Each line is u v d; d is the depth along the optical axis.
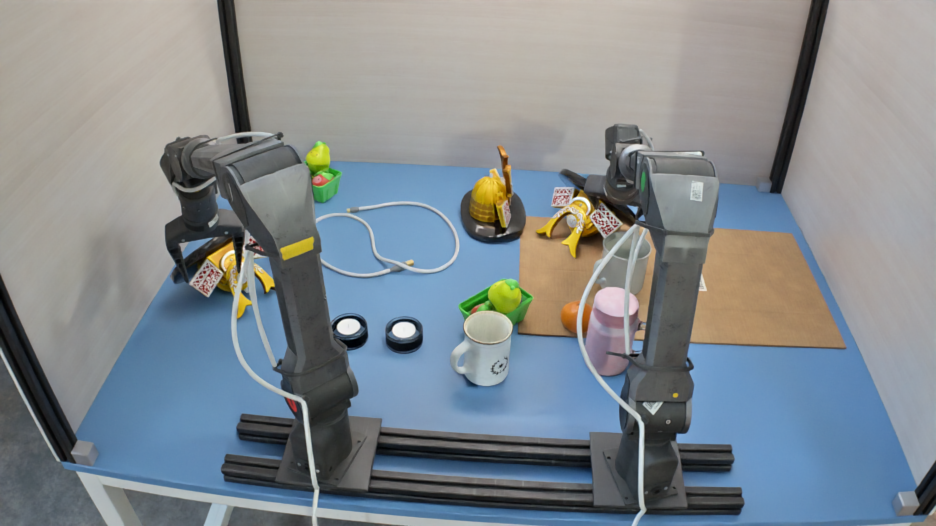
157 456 0.984
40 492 1.770
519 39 1.496
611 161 1.103
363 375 1.138
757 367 1.163
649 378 0.840
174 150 0.943
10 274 0.837
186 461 0.981
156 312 1.244
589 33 1.475
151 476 0.954
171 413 1.054
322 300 0.812
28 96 0.845
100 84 1.030
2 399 2.037
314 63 1.557
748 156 1.616
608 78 1.533
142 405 1.063
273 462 0.954
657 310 0.810
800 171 1.518
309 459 0.823
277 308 1.264
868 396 1.103
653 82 1.529
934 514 1.755
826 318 1.261
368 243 1.431
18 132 0.832
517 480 0.943
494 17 1.470
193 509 1.781
